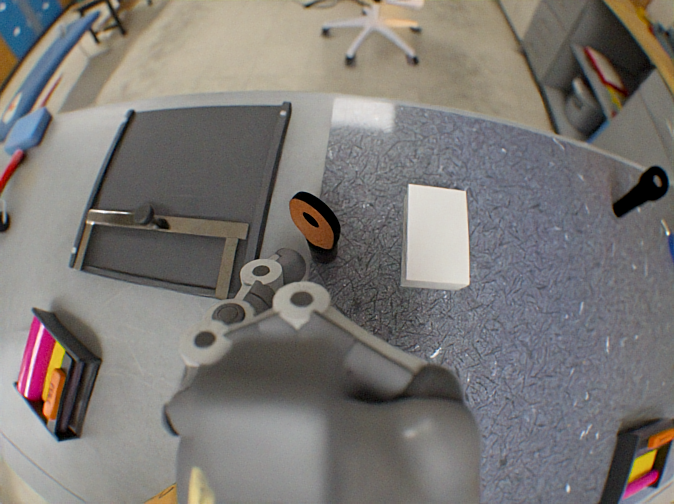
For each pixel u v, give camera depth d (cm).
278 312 12.2
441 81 154.7
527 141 33.7
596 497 19.1
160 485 21.7
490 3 193.1
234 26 175.4
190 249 28.6
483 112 147.9
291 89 151.9
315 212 19.7
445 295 27.9
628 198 27.4
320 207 19.5
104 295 28.0
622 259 28.7
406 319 27.3
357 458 6.7
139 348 26.4
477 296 27.8
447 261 25.7
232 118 33.6
